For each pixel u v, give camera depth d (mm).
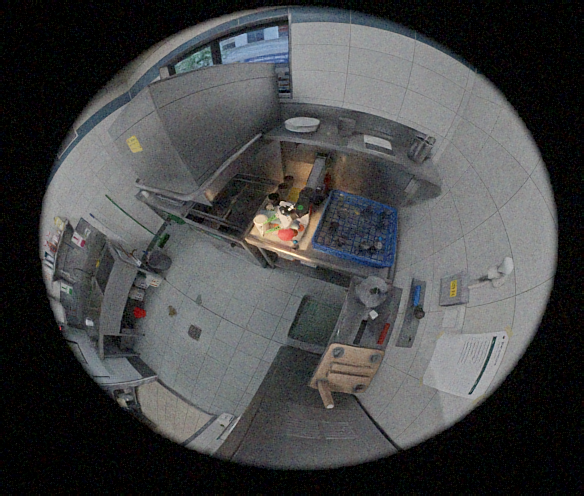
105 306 623
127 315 1255
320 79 460
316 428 174
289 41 221
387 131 629
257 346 1321
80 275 500
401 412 151
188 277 1675
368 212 985
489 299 180
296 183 1234
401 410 162
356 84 433
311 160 1041
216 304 1534
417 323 456
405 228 964
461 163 401
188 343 1250
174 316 1404
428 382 192
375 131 651
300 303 1430
